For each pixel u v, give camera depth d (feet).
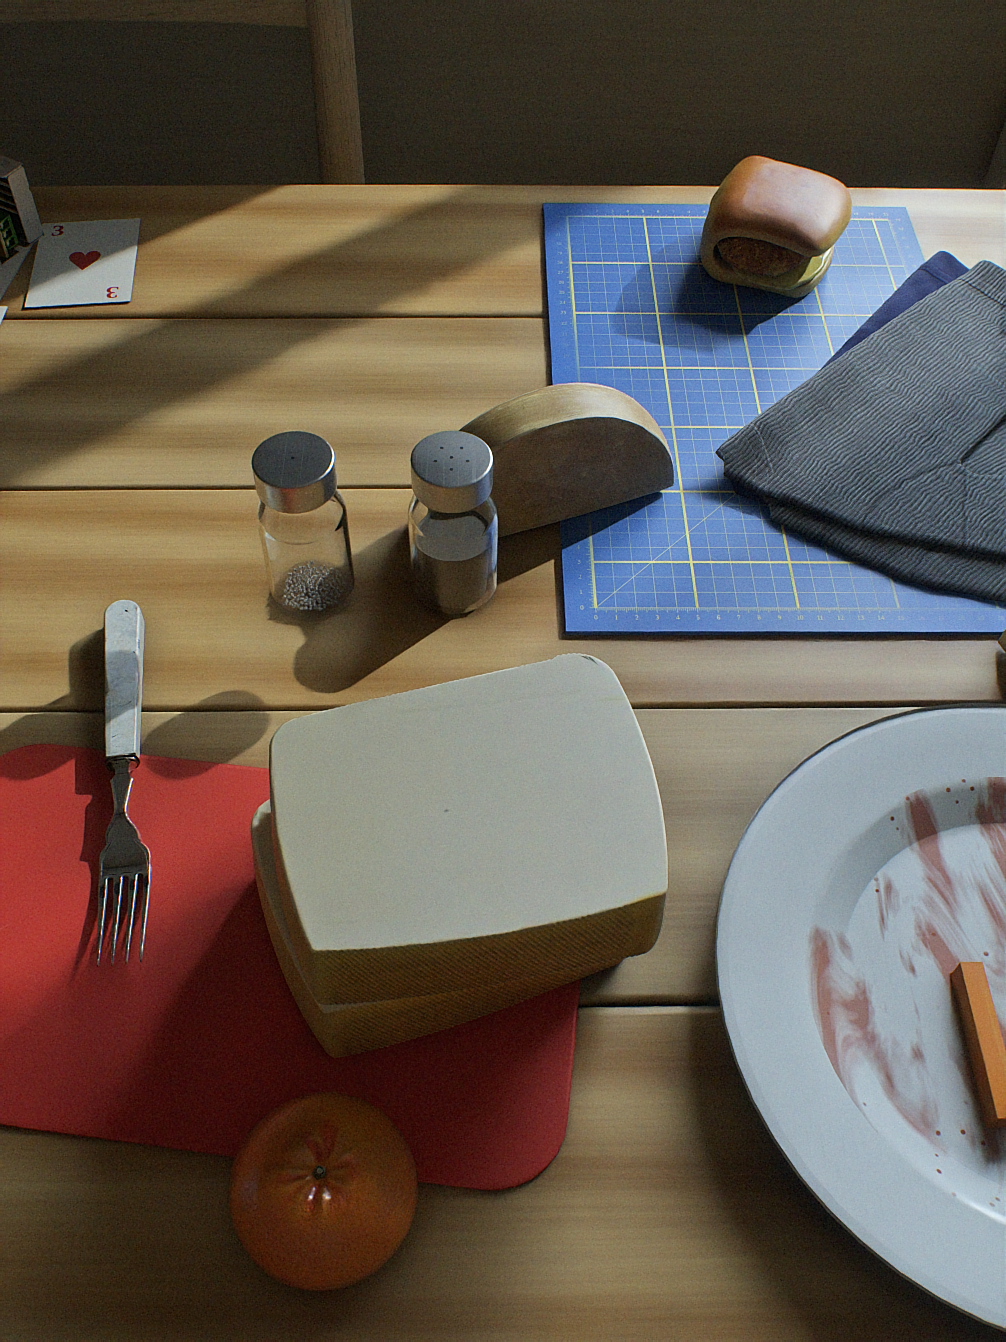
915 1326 1.431
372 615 2.045
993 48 4.047
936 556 2.101
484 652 2.003
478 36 3.997
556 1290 1.450
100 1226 1.484
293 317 2.506
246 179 4.383
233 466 2.244
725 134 4.279
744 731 1.920
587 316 2.494
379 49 4.025
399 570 2.103
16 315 2.494
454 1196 1.511
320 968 1.393
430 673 1.977
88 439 2.281
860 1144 1.494
